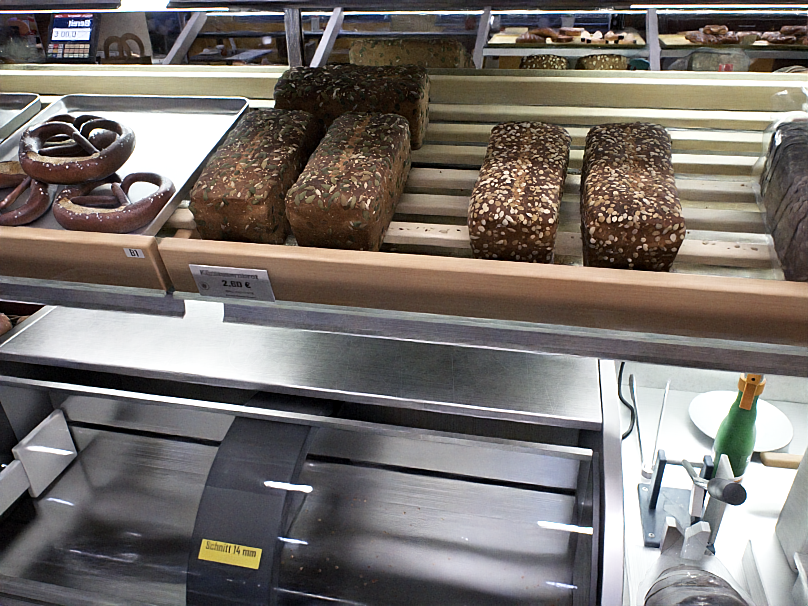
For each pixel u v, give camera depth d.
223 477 0.733
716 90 0.893
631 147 0.679
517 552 0.838
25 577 0.819
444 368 0.815
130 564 0.834
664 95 0.913
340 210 0.655
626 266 0.632
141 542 0.865
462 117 0.936
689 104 0.914
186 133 0.941
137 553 0.849
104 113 1.012
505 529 0.872
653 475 0.901
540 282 0.619
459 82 0.961
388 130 0.736
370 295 0.678
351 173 0.677
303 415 0.770
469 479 0.873
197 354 0.856
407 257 0.648
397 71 0.846
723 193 0.744
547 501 0.855
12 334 0.912
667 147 0.677
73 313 0.963
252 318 0.807
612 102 0.935
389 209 0.728
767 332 0.605
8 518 0.907
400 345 0.865
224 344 0.877
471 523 0.882
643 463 0.990
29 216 0.789
